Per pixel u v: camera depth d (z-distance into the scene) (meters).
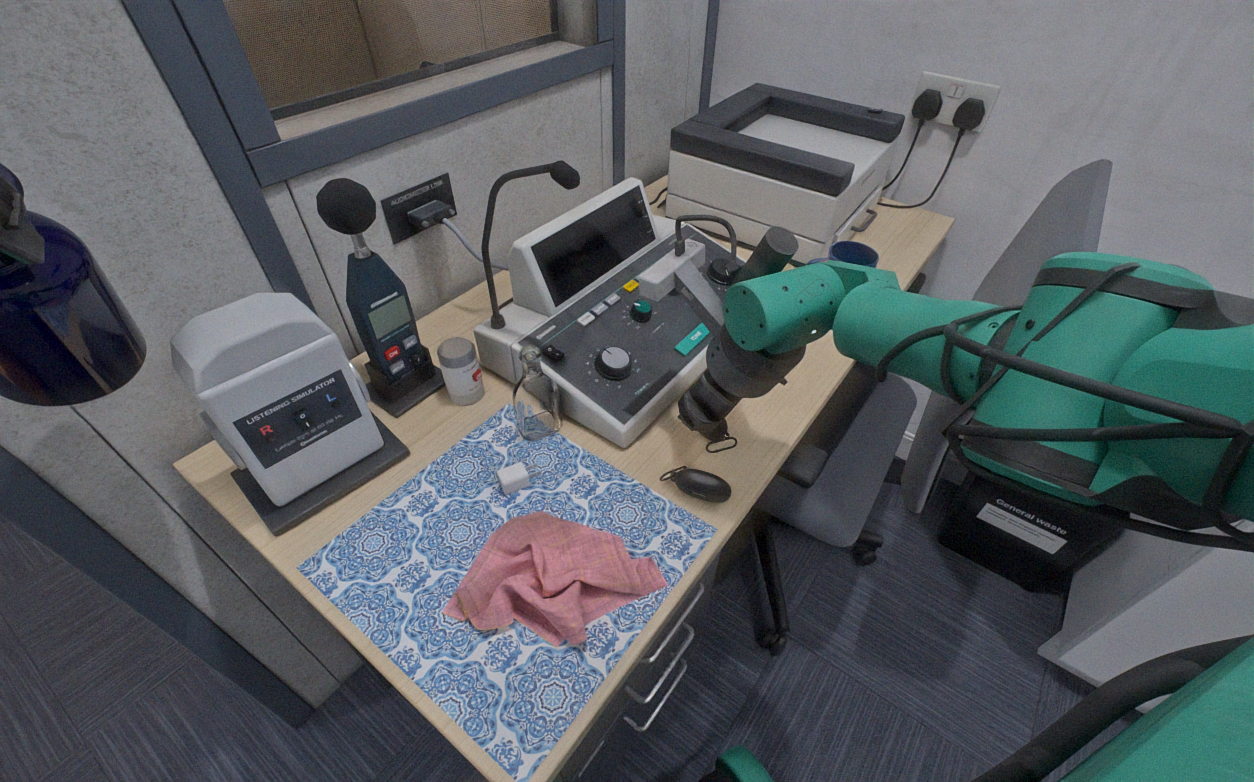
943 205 1.267
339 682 1.216
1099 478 0.299
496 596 0.573
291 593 0.995
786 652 1.297
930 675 1.268
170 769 1.114
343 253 0.800
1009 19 1.033
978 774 1.138
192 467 0.716
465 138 0.880
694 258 0.638
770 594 1.296
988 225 1.237
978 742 1.178
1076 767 0.148
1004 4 1.027
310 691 1.149
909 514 1.570
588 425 0.767
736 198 1.067
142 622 1.311
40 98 0.514
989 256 1.270
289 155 0.684
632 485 0.713
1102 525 1.187
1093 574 1.239
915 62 1.150
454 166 0.886
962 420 0.741
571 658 0.562
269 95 1.697
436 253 0.931
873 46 1.177
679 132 1.055
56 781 1.103
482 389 0.809
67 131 0.535
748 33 1.307
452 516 0.674
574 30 1.038
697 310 0.633
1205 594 0.941
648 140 1.266
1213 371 0.250
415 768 1.120
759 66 1.334
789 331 0.526
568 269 0.832
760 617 1.354
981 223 1.243
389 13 1.725
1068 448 0.306
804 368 0.878
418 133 0.813
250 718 1.176
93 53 0.527
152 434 0.702
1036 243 0.737
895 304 0.442
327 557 0.632
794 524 1.021
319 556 0.633
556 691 0.540
